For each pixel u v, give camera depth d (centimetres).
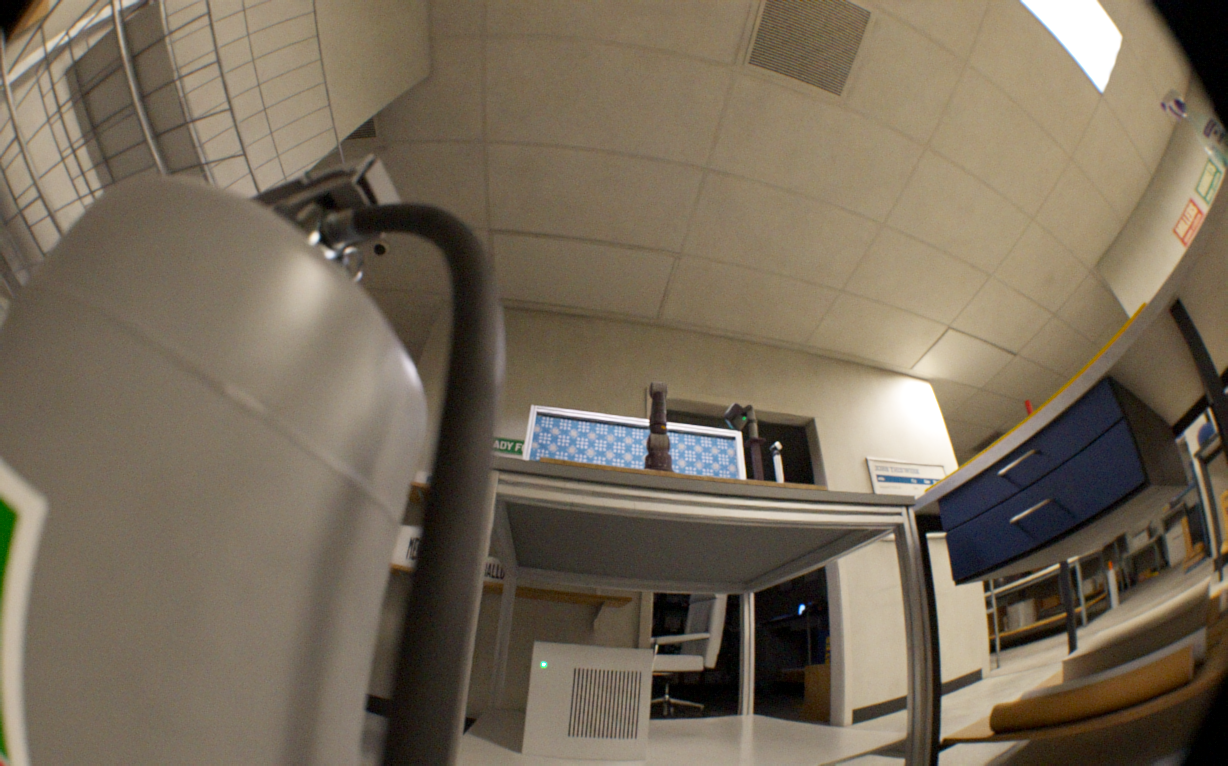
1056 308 212.3
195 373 6.6
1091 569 313.4
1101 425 40.3
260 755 5.4
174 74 36.9
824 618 334.3
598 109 181.3
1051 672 105.3
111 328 5.1
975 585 216.1
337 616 9.4
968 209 179.4
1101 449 39.8
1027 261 190.8
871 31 116.3
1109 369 38.1
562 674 88.8
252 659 6.3
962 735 58.3
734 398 283.7
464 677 7.0
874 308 267.1
